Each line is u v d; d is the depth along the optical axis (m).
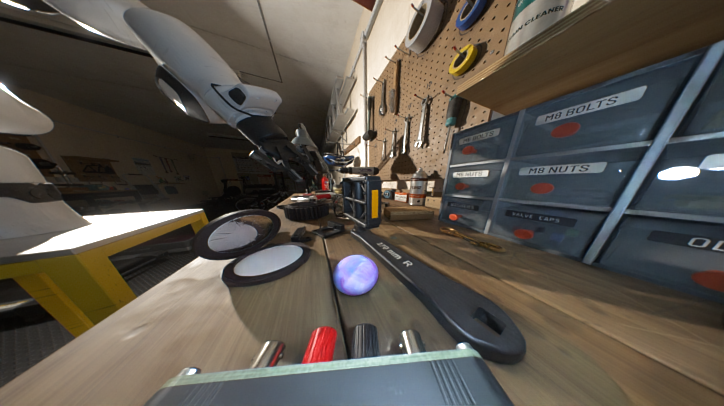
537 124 0.158
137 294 0.900
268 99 0.235
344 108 1.490
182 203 3.314
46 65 1.276
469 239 0.188
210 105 0.234
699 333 0.076
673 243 0.104
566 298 0.099
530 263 0.142
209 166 4.380
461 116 0.382
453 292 0.093
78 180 1.850
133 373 0.060
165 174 3.015
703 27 0.136
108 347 0.069
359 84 1.048
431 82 0.455
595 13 0.125
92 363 0.063
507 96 0.245
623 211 0.121
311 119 2.351
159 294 0.102
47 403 0.052
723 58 0.094
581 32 0.141
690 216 0.100
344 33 0.994
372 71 0.846
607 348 0.069
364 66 0.902
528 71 0.190
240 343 0.071
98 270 0.239
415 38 0.422
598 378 0.059
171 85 0.226
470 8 0.326
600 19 0.129
